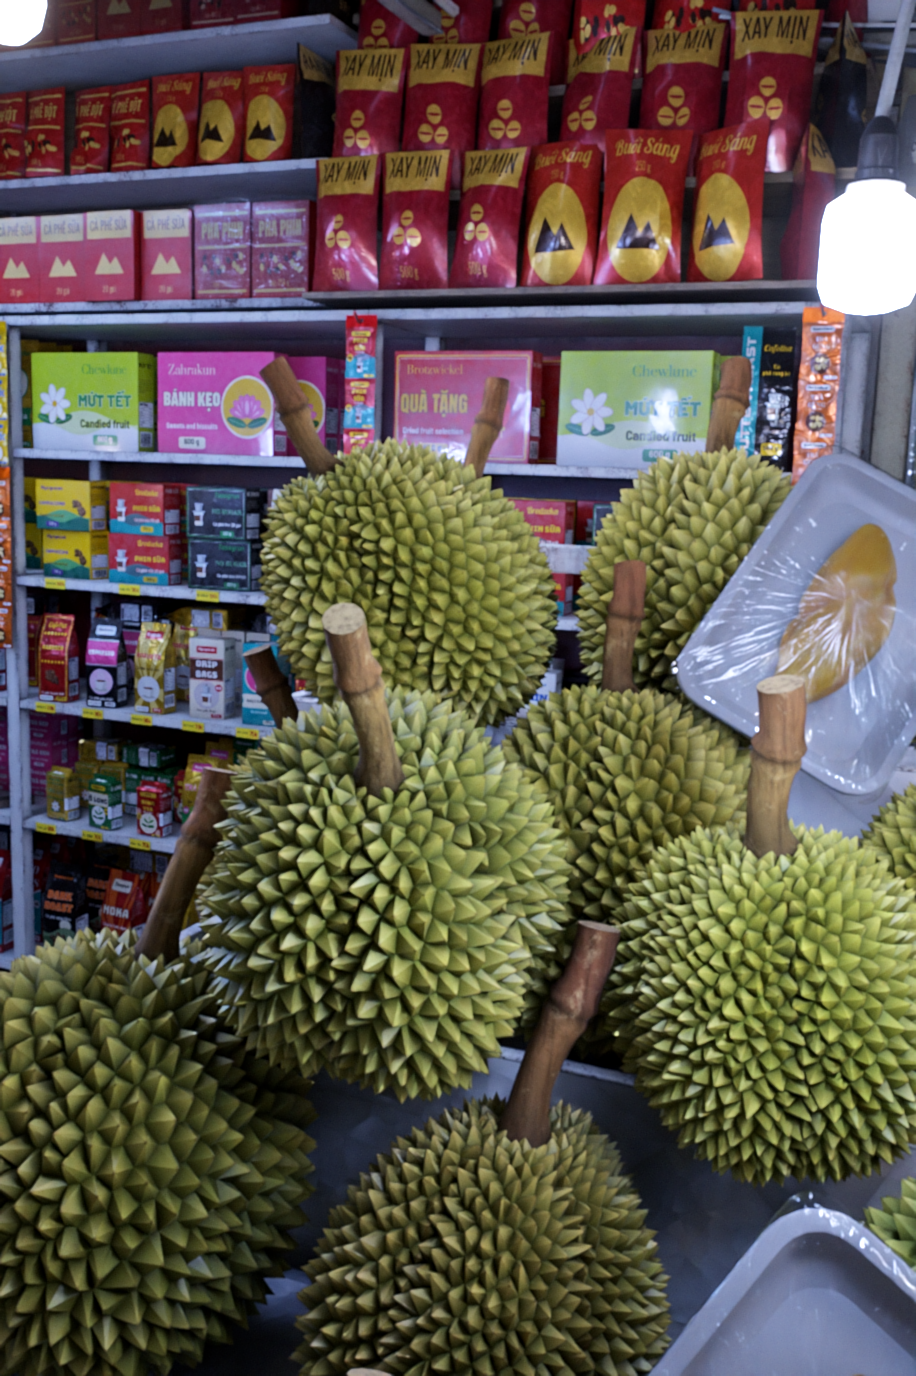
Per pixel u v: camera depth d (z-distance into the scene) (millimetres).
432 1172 628
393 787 604
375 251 2572
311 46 2774
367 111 2560
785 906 585
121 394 2890
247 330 2889
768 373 2342
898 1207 587
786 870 601
